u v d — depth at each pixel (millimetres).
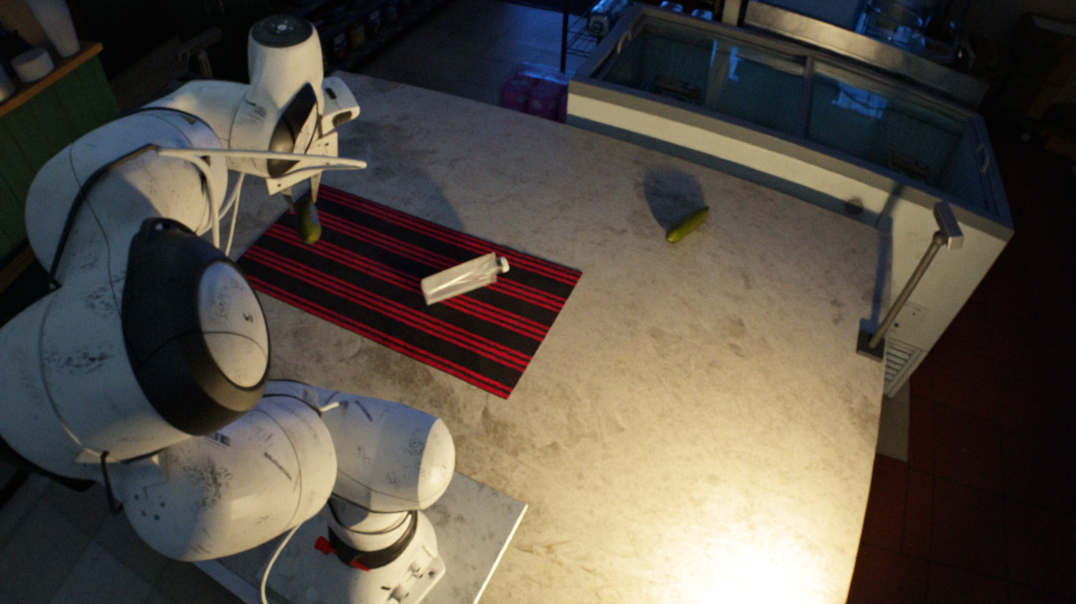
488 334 1146
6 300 1411
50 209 282
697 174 1466
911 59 1684
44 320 266
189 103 562
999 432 1827
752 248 1306
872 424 1027
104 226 295
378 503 578
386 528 698
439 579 847
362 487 564
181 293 267
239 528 348
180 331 261
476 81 3161
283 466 399
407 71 3240
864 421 1031
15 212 1364
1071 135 3041
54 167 284
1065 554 1524
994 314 2184
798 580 852
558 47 3432
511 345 1131
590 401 1060
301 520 453
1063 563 1506
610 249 1294
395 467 559
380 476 558
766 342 1145
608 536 907
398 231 1318
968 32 3204
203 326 272
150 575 1506
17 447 274
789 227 1355
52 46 3146
